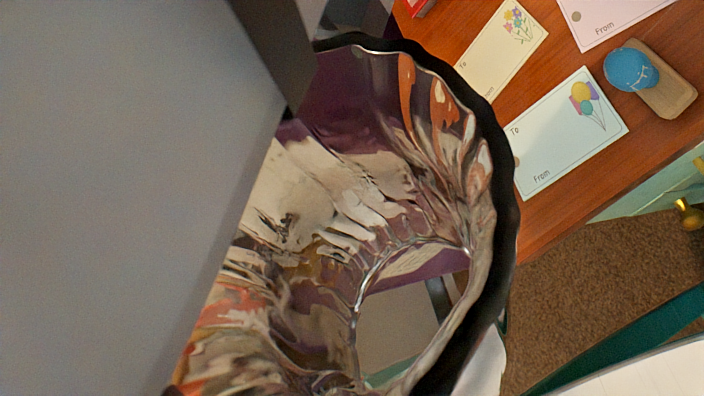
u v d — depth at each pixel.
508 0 0.412
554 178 0.345
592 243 1.182
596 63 0.346
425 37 0.475
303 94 0.065
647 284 1.083
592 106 0.338
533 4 0.395
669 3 0.320
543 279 1.244
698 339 0.347
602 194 0.322
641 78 0.266
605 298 1.134
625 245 1.130
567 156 0.342
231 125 0.051
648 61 0.271
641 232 1.114
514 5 0.406
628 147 0.317
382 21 0.113
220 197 0.051
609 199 0.325
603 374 0.381
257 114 0.055
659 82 0.294
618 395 0.373
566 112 0.350
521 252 0.351
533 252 0.349
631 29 0.334
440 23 0.465
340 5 0.104
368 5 0.103
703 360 0.344
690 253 1.042
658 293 1.066
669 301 0.803
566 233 0.350
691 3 0.312
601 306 1.137
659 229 1.090
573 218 0.333
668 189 0.489
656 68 0.297
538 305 1.238
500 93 0.396
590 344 1.137
